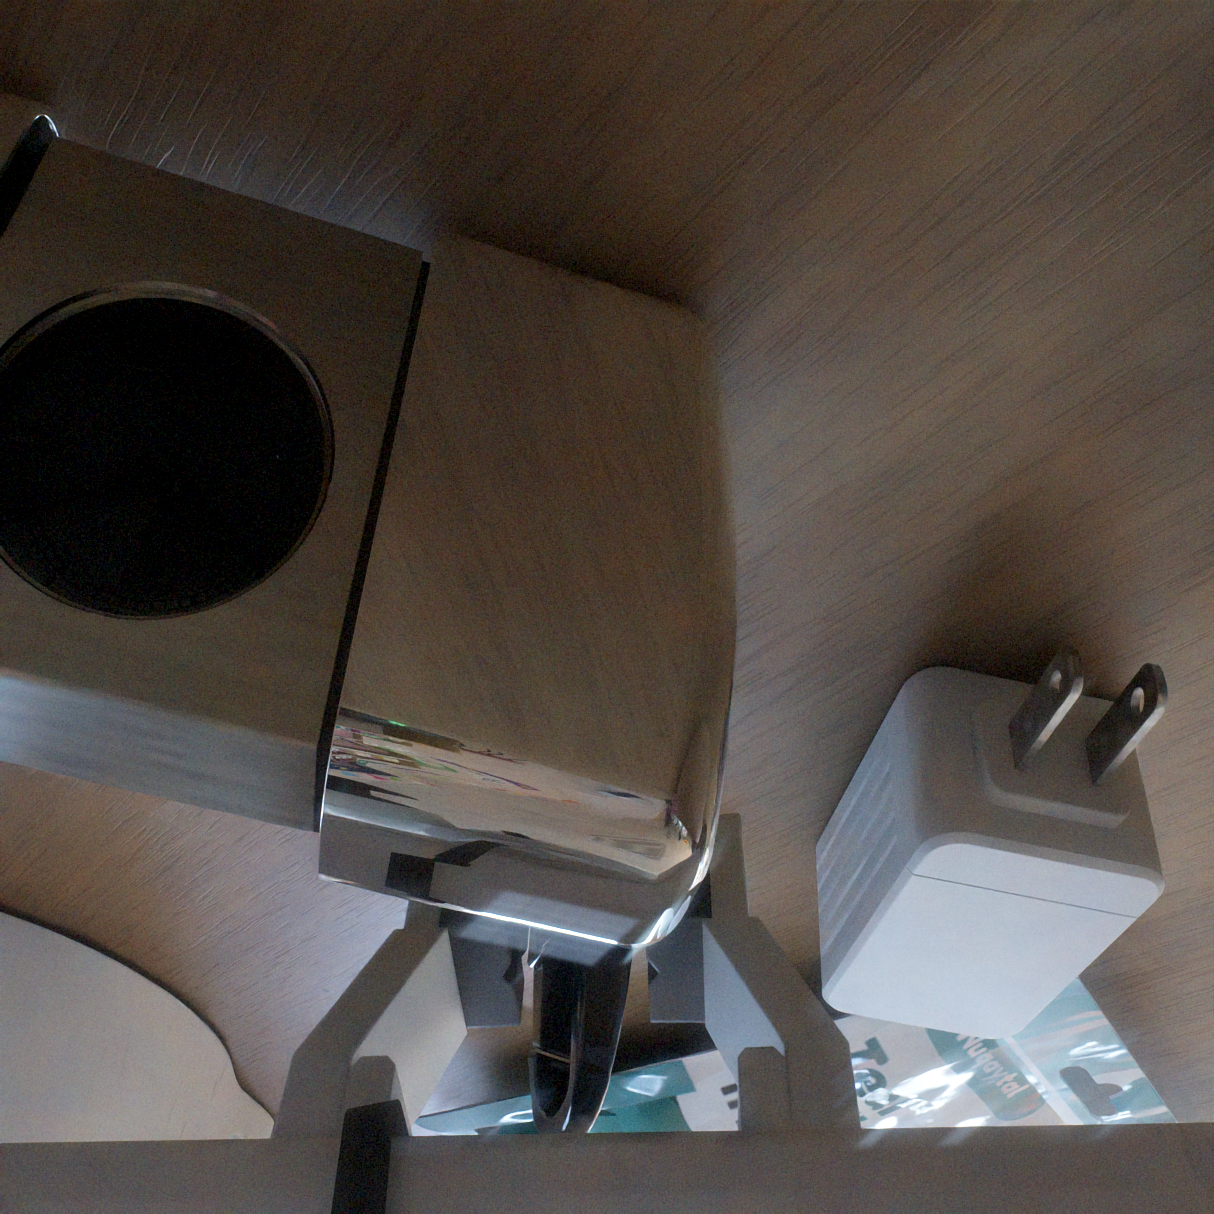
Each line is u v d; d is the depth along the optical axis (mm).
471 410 111
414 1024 144
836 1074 125
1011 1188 106
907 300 130
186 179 121
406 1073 145
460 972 151
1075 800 160
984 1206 105
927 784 164
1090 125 114
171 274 114
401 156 123
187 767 96
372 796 91
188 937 268
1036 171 117
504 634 99
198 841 235
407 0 111
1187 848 204
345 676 93
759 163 120
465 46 114
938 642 170
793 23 109
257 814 100
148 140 124
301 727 93
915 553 158
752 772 199
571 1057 145
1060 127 114
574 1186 111
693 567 108
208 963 278
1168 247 122
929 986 191
